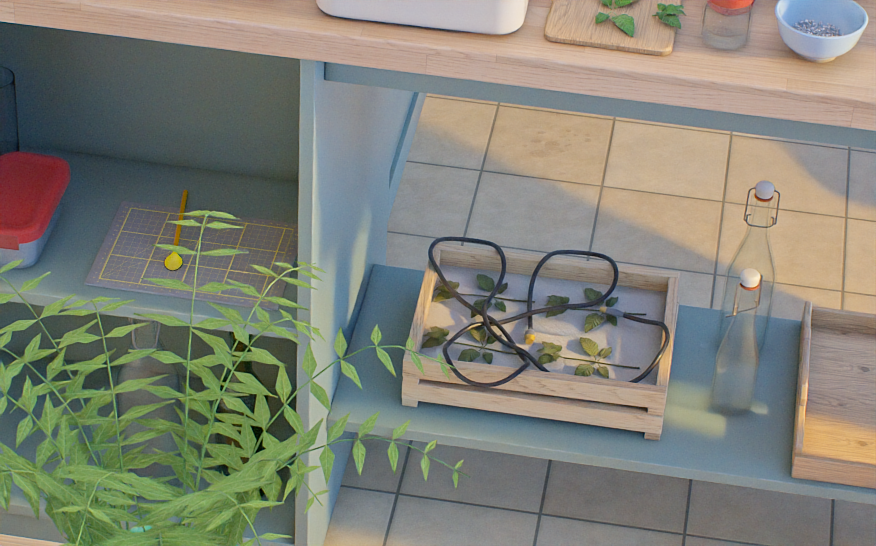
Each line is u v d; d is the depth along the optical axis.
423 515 3.314
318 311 2.925
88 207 3.071
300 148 2.730
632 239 3.844
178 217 3.058
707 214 3.908
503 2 2.582
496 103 4.137
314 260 2.839
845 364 3.249
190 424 1.630
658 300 3.264
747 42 2.631
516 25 2.609
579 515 3.329
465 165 3.985
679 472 3.082
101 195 3.093
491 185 3.943
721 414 3.164
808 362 3.159
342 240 3.048
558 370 3.136
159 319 1.614
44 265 2.971
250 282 2.959
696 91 2.578
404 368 3.104
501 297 3.253
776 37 2.642
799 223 3.900
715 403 3.181
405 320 3.289
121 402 3.323
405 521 3.303
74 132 3.149
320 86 2.711
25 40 3.072
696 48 2.616
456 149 4.021
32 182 3.000
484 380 3.097
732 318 3.326
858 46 2.635
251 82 3.057
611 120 4.112
